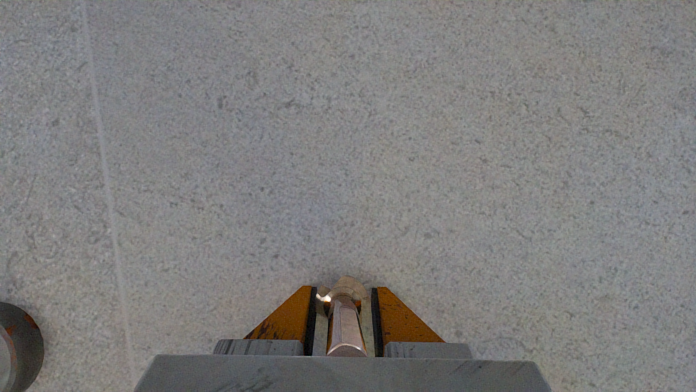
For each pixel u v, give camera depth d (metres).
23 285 0.141
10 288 0.141
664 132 0.147
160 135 0.144
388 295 0.129
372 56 0.146
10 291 0.141
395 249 0.144
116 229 0.143
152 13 0.146
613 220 0.145
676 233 0.146
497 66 0.147
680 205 0.146
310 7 0.147
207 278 0.142
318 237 0.144
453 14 0.147
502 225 0.145
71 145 0.143
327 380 0.071
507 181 0.145
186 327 0.142
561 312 0.144
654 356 0.144
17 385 0.131
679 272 0.145
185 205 0.143
